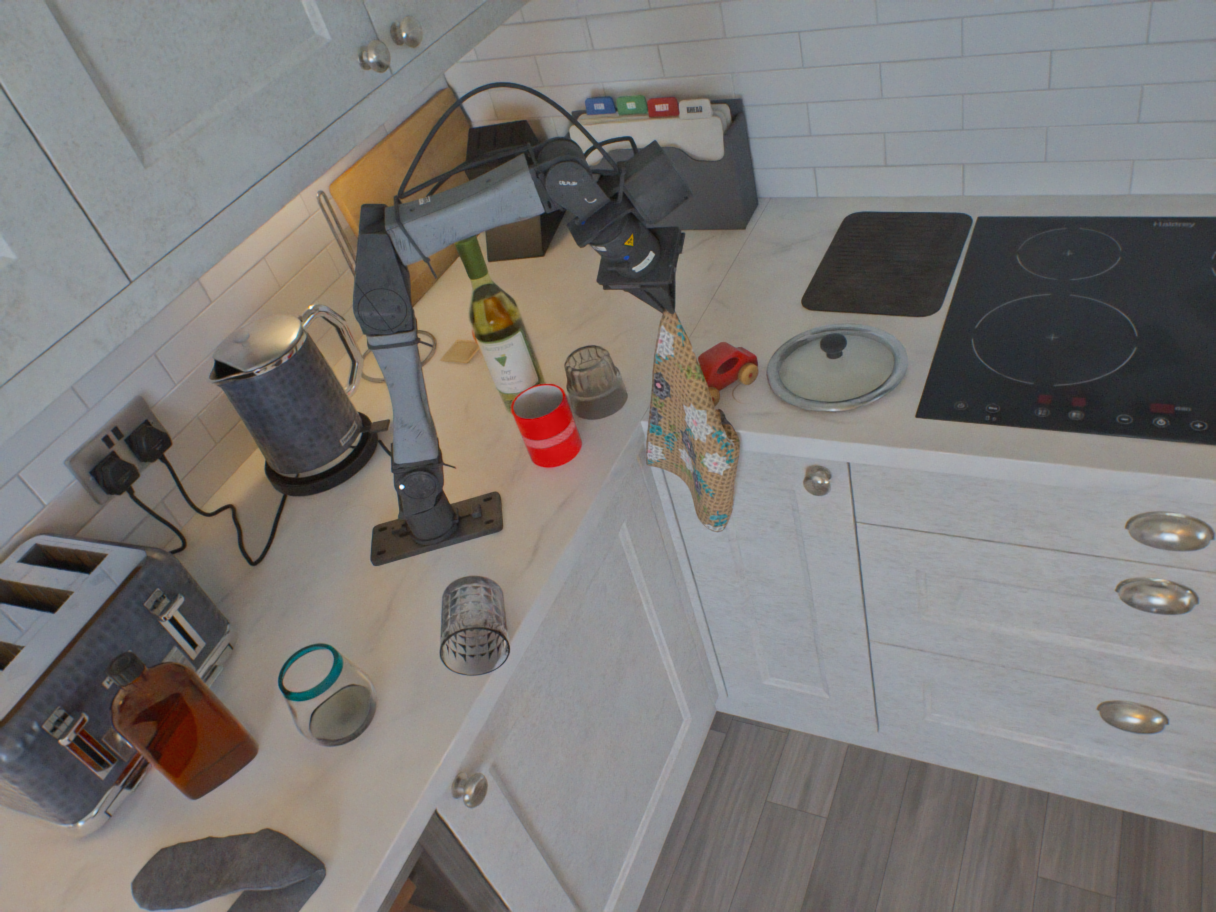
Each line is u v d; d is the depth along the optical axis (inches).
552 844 54.42
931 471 49.60
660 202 42.18
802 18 61.81
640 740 64.00
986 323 54.81
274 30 45.01
